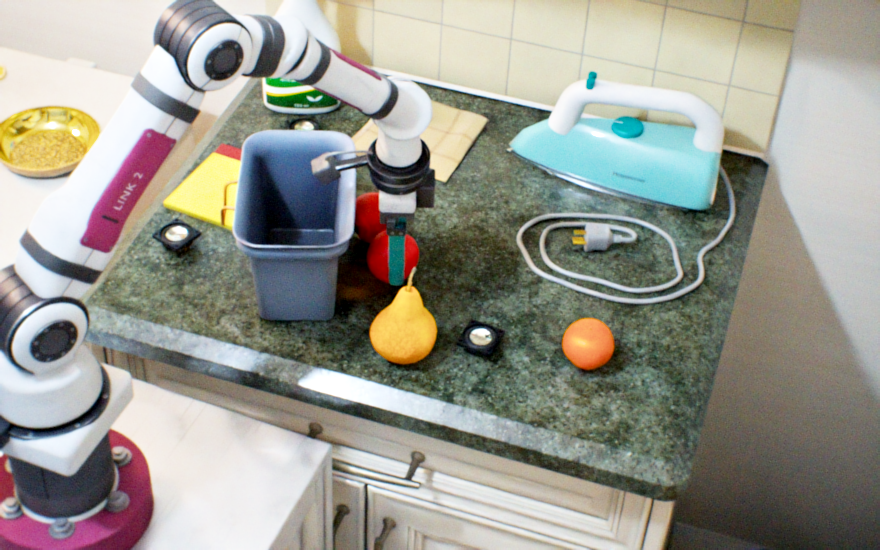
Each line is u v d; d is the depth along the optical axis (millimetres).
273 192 1722
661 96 1772
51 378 1304
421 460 1639
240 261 1714
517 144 1882
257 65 1281
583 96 1793
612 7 1845
